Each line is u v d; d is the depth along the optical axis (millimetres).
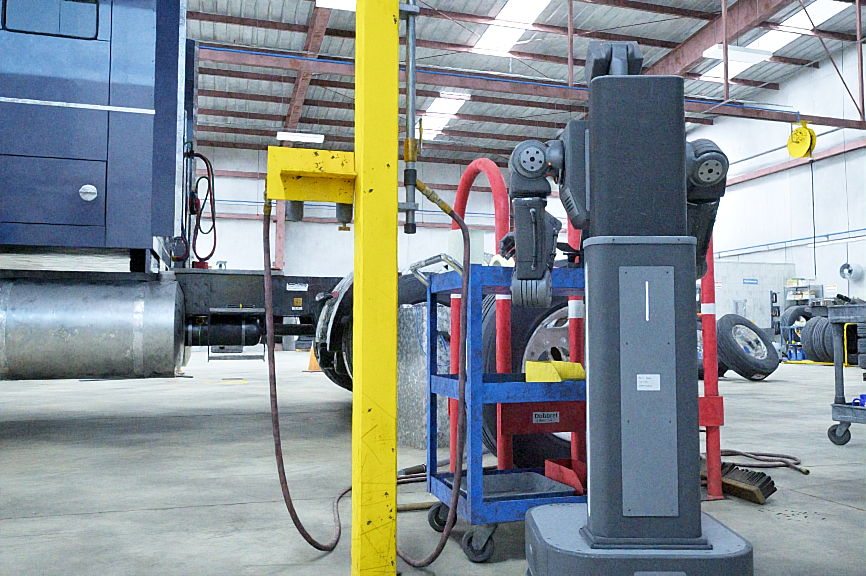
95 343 4404
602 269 1487
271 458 3877
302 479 3326
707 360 2984
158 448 4205
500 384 2113
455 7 16557
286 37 17806
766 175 21570
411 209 1912
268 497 2964
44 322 4321
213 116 22855
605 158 1514
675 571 1391
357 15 1946
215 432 4876
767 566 2098
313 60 8871
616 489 1457
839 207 19016
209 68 19380
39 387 8784
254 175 25672
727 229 23209
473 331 2095
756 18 15541
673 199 1507
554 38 18216
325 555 2196
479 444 2079
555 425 2740
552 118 23730
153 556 2184
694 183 1722
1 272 4895
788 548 2273
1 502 2872
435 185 27620
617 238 1486
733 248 22920
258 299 5376
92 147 4424
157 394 7824
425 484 3220
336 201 1922
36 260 5213
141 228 4478
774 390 8463
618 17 17168
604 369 1473
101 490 3091
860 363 13404
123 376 4623
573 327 2814
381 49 1887
